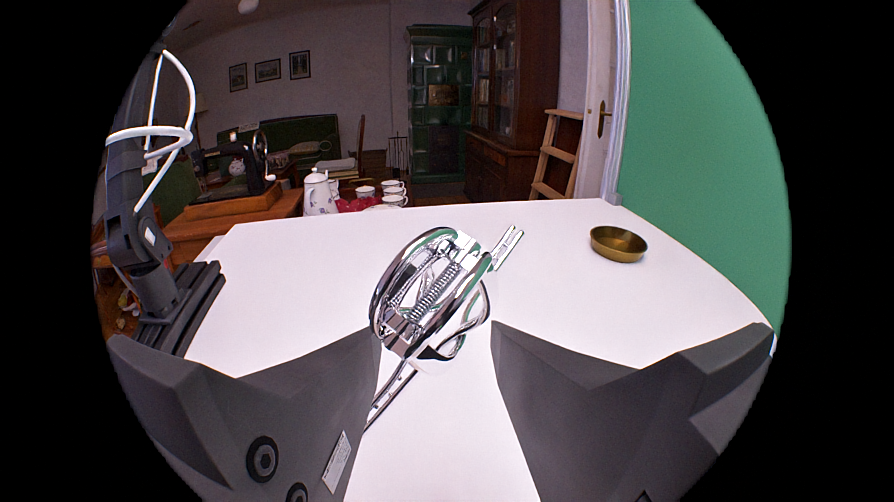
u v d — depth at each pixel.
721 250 0.416
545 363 0.060
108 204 0.173
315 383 0.052
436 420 0.238
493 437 0.221
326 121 3.771
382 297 0.066
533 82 1.783
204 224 0.929
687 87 0.427
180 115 3.290
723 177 0.392
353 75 3.710
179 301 0.287
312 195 0.906
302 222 0.610
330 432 0.055
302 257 0.481
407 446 0.214
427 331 0.062
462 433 0.226
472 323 0.096
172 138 2.964
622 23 0.519
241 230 0.579
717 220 0.422
